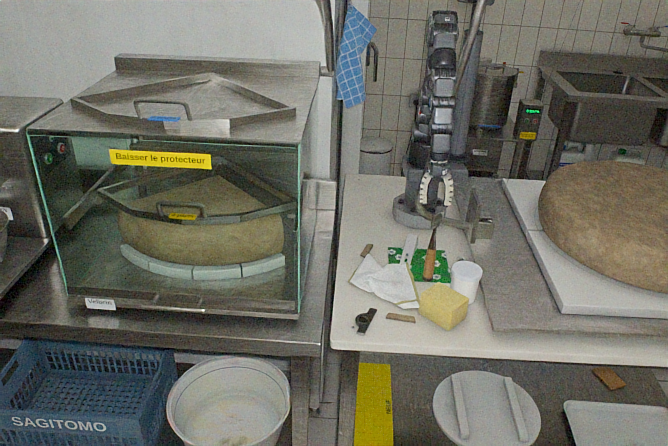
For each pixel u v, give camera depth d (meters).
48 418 1.587
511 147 3.827
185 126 1.072
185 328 1.227
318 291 1.365
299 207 1.103
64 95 1.605
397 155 3.903
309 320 1.268
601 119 3.108
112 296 1.230
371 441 1.804
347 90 1.782
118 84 1.317
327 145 1.644
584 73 3.420
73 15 1.486
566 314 1.265
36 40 1.526
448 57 1.228
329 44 1.302
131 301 1.248
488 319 1.294
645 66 3.472
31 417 1.587
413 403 1.955
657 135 3.187
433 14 1.281
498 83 3.151
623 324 1.239
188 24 1.485
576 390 2.030
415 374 2.079
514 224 1.625
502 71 3.151
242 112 1.167
